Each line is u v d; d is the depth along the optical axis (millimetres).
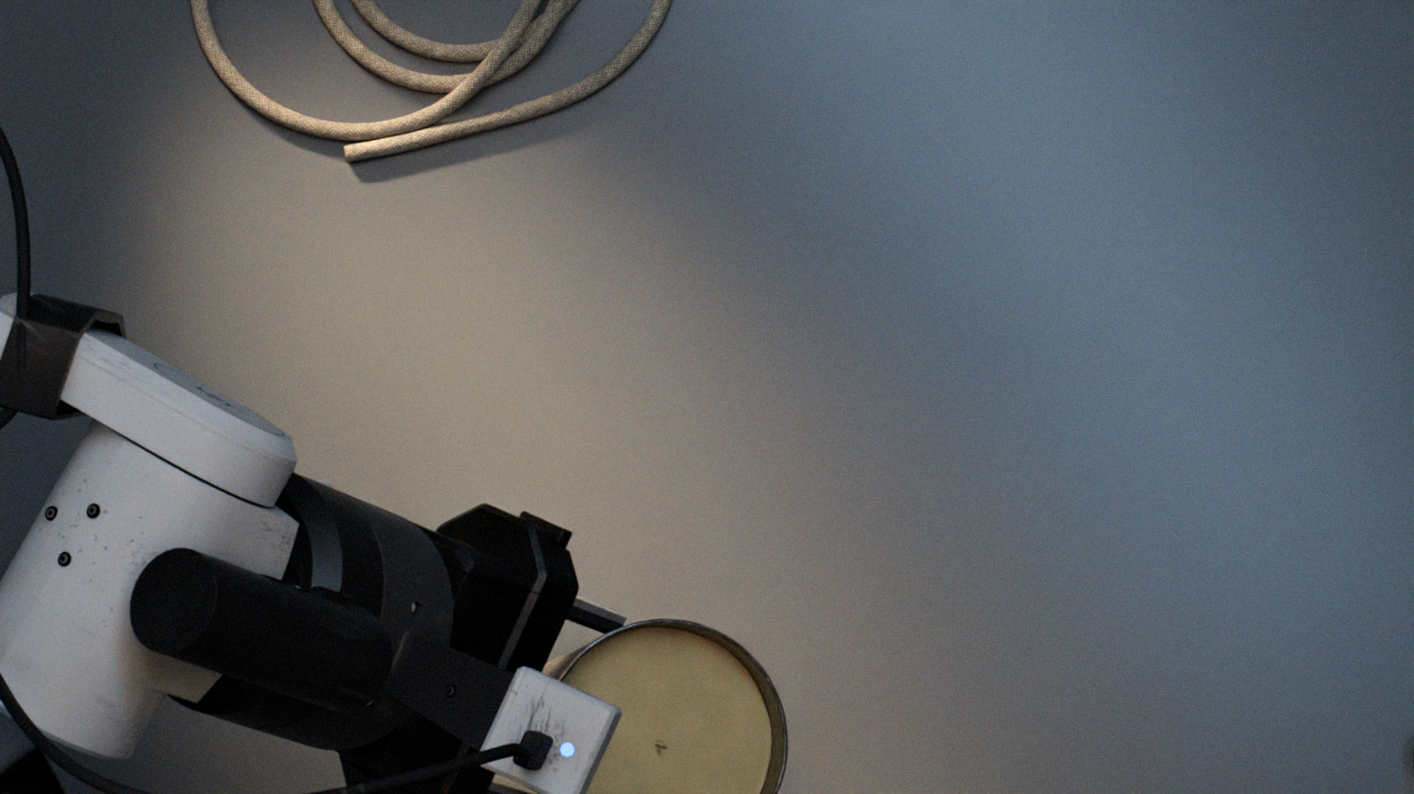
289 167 1599
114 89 1605
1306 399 1587
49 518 1171
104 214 1594
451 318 1588
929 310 1592
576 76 1609
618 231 1596
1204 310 1594
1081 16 1618
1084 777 1556
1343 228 1602
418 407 1581
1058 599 1570
